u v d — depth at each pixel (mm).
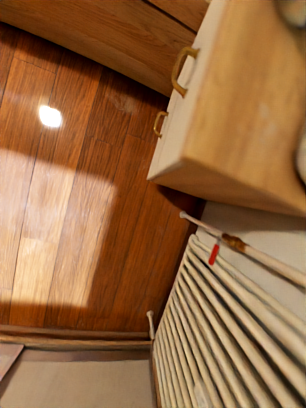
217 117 131
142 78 555
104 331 764
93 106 570
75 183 604
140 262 744
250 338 285
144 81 568
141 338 788
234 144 140
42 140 547
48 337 645
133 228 702
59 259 641
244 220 435
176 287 526
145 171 669
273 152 154
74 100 549
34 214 585
